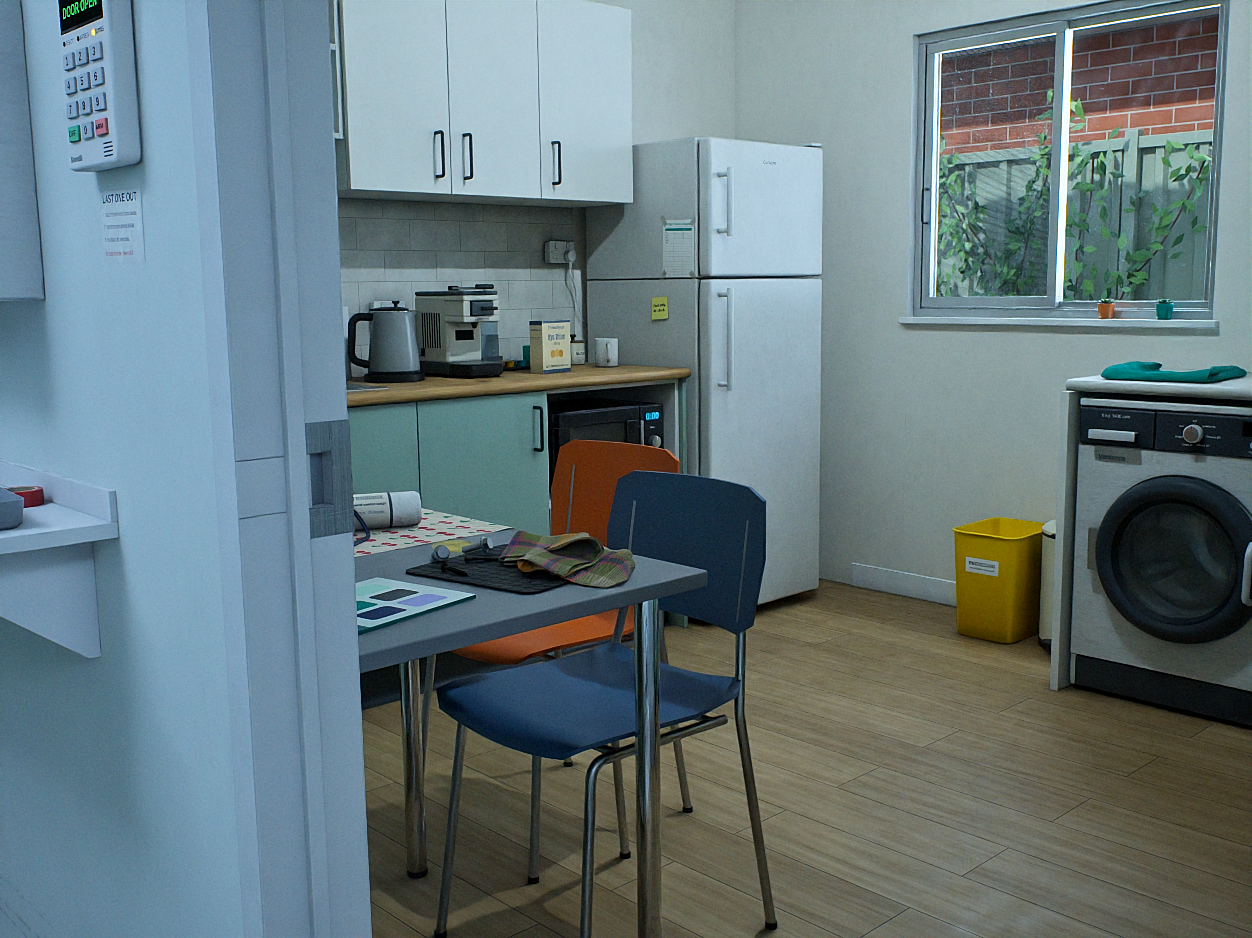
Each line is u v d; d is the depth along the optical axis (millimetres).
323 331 1169
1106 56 6749
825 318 4862
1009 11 4165
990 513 4428
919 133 4507
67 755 1576
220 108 1079
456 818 2258
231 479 1130
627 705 2192
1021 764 3065
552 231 4476
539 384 3744
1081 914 2337
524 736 2039
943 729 3311
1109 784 2937
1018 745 3190
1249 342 3726
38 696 1635
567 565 1870
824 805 2839
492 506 3693
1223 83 3732
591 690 2280
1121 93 6712
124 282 1279
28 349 1514
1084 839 2650
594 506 2905
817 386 4561
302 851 1208
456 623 1645
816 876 2500
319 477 1199
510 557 1966
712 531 2307
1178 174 5315
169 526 1264
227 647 1176
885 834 2686
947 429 4518
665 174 4208
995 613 4083
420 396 3457
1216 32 6326
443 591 1794
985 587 4095
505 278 4352
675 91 4837
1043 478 4263
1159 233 5357
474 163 3829
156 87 1173
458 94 3764
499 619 1662
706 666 3883
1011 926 2297
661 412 4173
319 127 1145
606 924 2322
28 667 1653
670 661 3939
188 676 1271
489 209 4277
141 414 1285
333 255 1168
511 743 2048
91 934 1585
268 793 1177
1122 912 2343
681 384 4200
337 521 1197
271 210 1118
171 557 1269
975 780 2970
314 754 1194
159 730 1344
